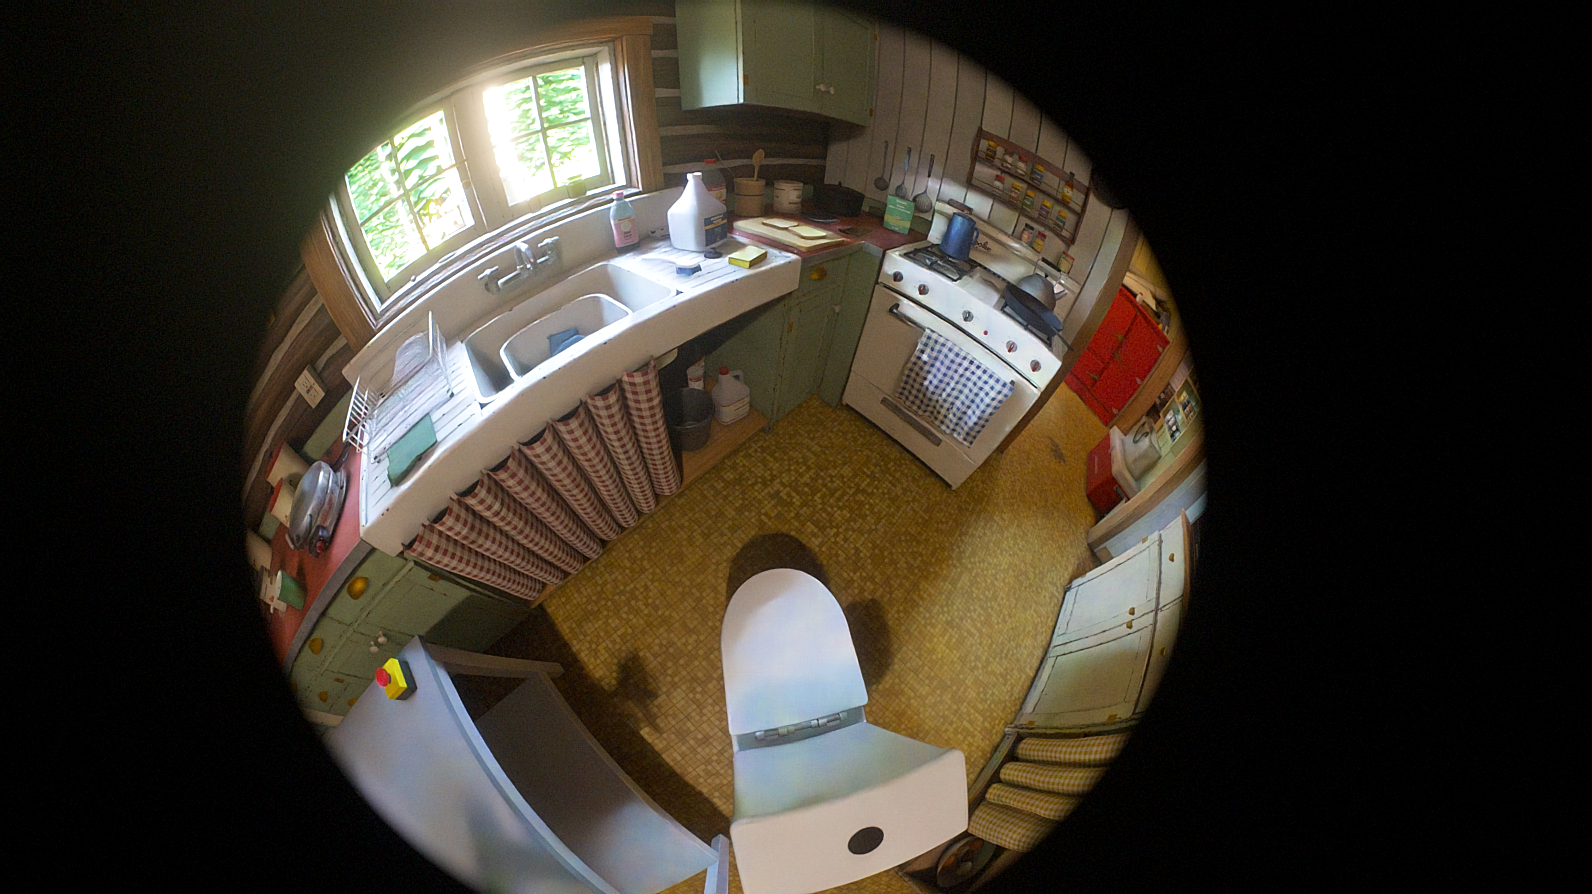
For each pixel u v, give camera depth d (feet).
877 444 5.195
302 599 0.892
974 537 4.222
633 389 2.423
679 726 3.147
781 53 1.373
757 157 2.788
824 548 4.301
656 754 2.943
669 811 2.511
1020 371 2.619
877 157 3.340
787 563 4.214
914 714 3.005
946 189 2.965
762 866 0.736
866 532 4.392
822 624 2.497
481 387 2.058
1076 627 2.574
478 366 2.449
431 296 1.985
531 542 2.562
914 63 1.369
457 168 1.540
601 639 3.711
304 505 0.991
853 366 4.666
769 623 2.527
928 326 3.274
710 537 4.441
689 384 5.019
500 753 2.209
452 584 2.275
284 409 1.110
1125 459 3.386
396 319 1.825
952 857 1.290
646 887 1.425
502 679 3.308
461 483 1.781
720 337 4.674
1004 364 2.725
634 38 1.074
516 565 2.623
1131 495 3.165
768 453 5.141
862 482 4.821
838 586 4.014
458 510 1.819
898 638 3.578
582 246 2.833
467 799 0.889
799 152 3.684
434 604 2.221
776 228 3.106
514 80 1.056
